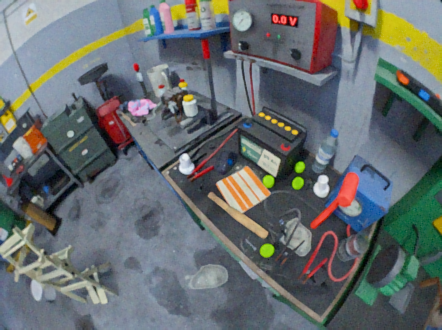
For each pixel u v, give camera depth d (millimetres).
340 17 300
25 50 654
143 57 1677
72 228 1519
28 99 1059
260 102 881
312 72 371
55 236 1427
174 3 754
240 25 413
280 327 852
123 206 1699
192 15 589
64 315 763
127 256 1338
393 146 407
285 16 300
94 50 1473
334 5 280
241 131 695
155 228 1522
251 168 768
